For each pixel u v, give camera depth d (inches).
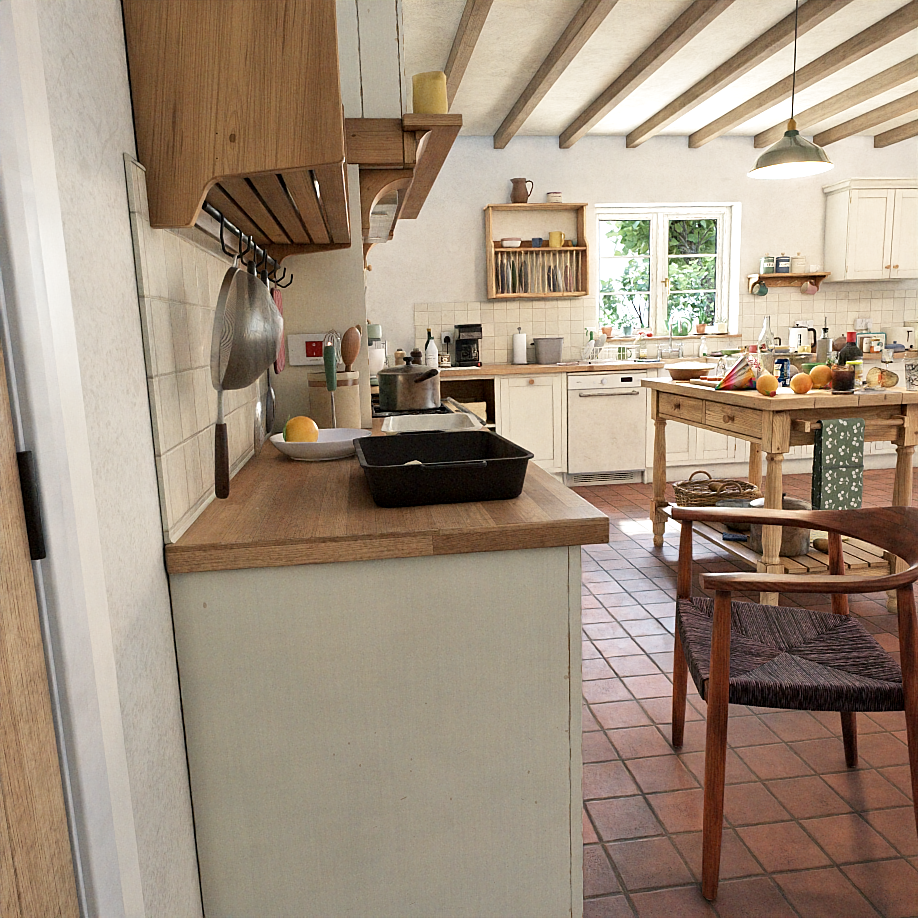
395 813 44.43
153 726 36.45
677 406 144.32
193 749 42.12
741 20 143.95
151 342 38.51
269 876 44.04
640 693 96.68
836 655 67.20
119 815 29.77
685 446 223.90
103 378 32.10
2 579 22.54
